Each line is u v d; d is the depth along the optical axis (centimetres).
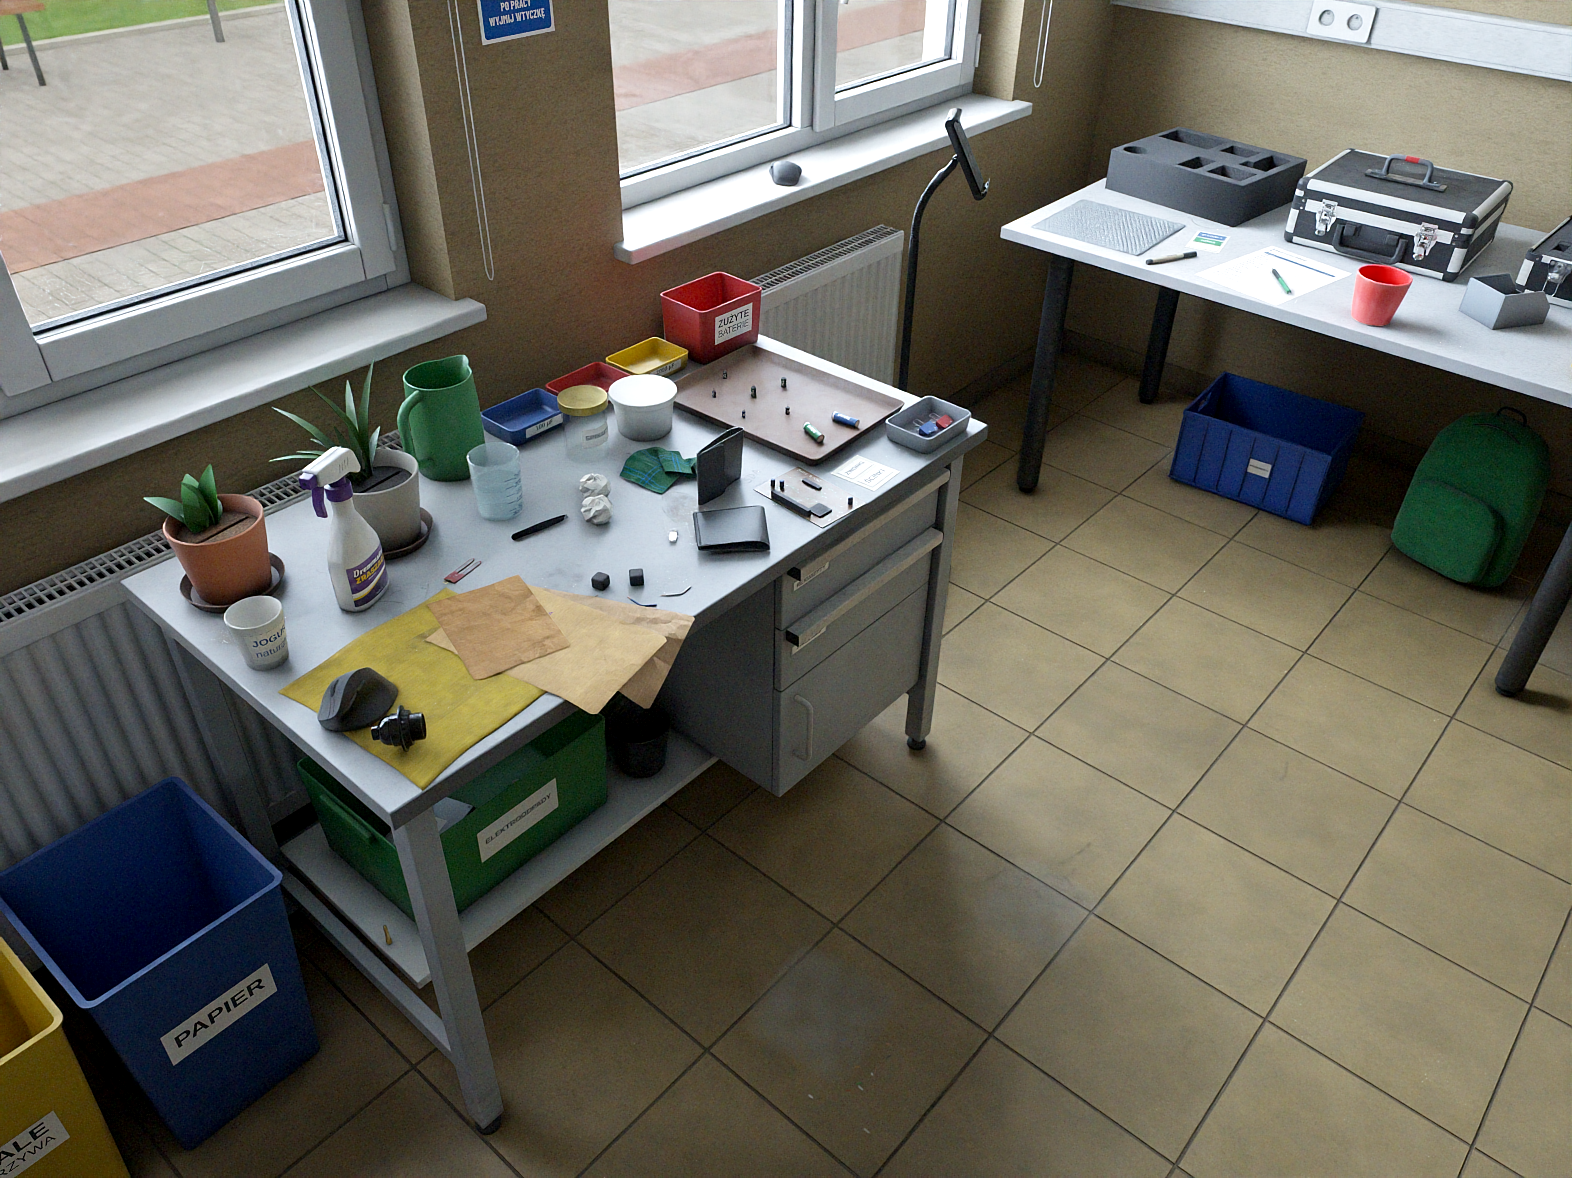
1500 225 296.5
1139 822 235.0
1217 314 362.6
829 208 279.2
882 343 301.5
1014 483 335.5
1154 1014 200.7
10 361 168.8
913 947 210.6
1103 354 393.9
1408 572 304.5
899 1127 184.1
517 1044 194.1
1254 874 225.1
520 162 208.3
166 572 167.9
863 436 202.3
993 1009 200.9
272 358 190.7
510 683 150.4
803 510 181.9
